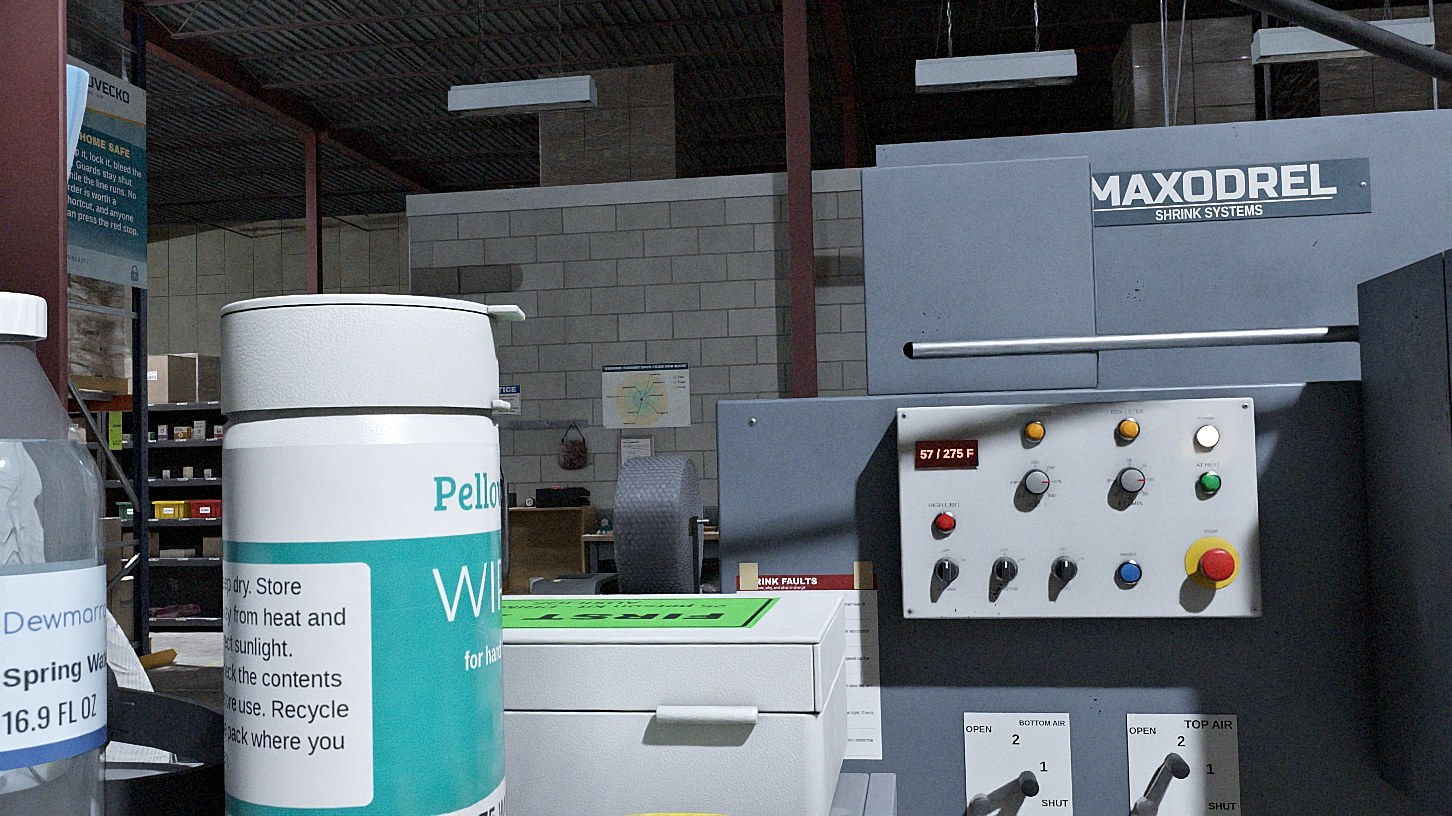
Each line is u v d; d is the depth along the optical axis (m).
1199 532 1.479
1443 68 1.235
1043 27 13.402
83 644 0.391
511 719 0.505
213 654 9.307
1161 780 1.531
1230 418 1.478
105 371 8.951
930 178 1.646
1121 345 1.593
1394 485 1.419
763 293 8.953
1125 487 1.476
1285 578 1.532
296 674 0.398
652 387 9.052
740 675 0.491
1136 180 2.316
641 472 5.811
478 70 14.388
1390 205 2.247
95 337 8.854
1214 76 9.020
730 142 19.515
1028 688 1.576
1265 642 1.533
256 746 0.403
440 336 0.417
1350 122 2.263
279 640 0.400
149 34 13.428
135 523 8.997
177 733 0.611
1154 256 2.309
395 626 0.402
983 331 1.628
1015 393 1.593
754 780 0.489
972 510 1.522
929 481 1.531
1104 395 1.574
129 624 9.201
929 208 1.645
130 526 10.715
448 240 9.352
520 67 14.317
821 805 0.488
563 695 0.502
